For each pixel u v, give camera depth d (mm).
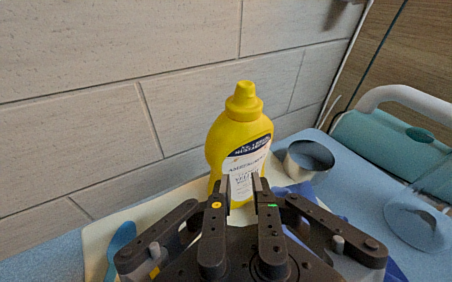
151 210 286
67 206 394
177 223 114
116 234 251
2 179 300
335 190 318
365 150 382
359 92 554
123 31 262
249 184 264
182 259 88
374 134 365
